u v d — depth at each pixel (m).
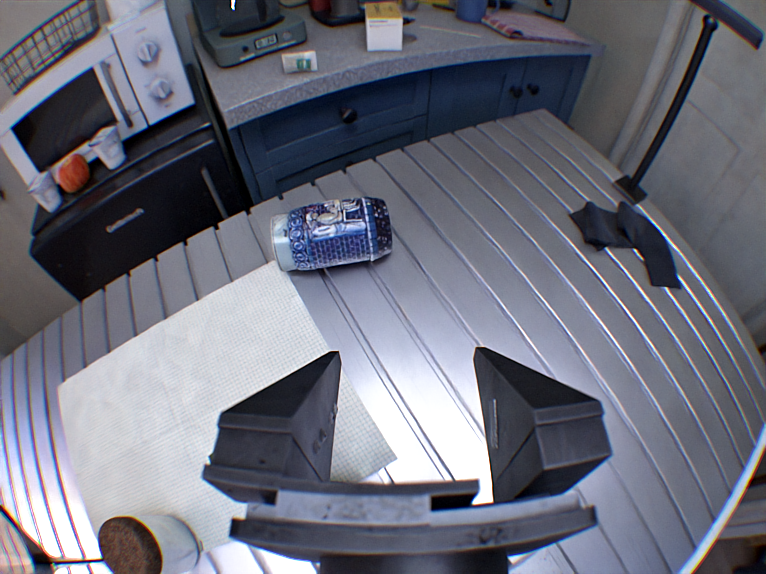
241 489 0.088
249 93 0.511
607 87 1.186
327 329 0.422
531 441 0.098
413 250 0.479
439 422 0.365
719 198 0.961
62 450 0.319
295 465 0.101
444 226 0.500
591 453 0.086
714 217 1.023
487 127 0.630
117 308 0.436
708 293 0.443
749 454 0.285
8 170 0.621
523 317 0.427
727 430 0.318
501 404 0.134
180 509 0.305
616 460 0.327
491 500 0.319
